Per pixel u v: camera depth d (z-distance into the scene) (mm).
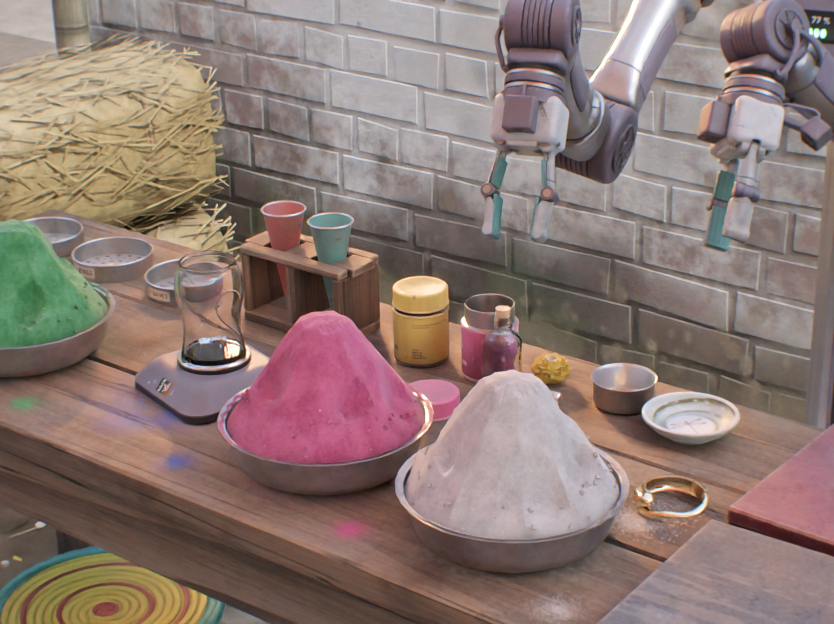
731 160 1799
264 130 3752
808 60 1802
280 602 1612
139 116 3342
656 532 1551
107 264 2184
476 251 3488
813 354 2508
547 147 1781
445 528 1466
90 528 1764
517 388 1479
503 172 1813
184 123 3403
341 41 3528
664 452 1690
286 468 1586
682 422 1730
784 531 1526
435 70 3400
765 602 1413
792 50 1770
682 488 1616
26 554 3009
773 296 3094
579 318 3378
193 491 1639
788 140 2967
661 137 3128
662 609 1407
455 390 1782
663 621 1391
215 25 3739
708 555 1482
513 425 1465
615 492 1510
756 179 1748
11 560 2991
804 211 2998
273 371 1632
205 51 3782
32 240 1868
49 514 1802
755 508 1554
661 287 3235
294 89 3653
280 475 1595
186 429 1758
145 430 1758
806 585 1436
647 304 3268
